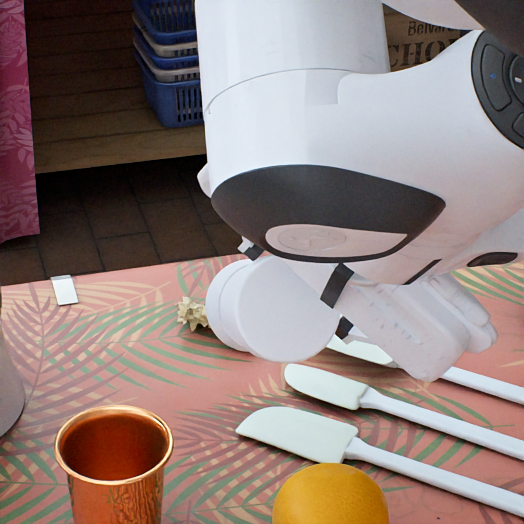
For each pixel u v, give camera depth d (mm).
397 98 630
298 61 638
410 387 1154
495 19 280
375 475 1063
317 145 625
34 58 3382
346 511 936
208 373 1163
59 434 944
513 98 626
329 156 626
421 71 633
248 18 651
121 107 3176
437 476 1052
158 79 3023
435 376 857
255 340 889
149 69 3063
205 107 671
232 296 896
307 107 630
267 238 663
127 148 3014
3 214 2879
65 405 1124
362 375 1166
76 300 1244
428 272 769
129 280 1276
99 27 3544
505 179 643
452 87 626
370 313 850
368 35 659
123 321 1222
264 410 1115
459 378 1152
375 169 635
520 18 272
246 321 888
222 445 1088
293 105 631
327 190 628
